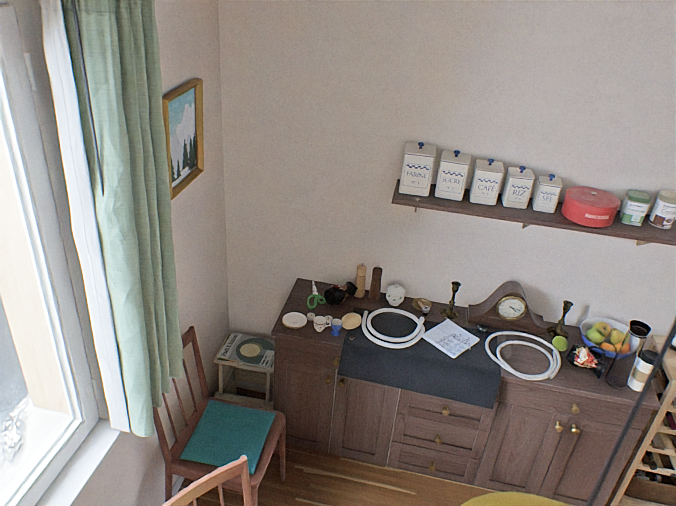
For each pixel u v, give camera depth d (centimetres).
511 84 217.5
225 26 230.2
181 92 197.0
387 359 236.6
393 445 265.2
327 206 261.0
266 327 305.8
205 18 216.9
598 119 216.9
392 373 238.1
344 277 278.6
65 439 168.5
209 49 225.2
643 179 224.4
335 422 265.9
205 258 258.7
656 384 257.9
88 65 124.9
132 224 144.2
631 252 240.4
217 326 291.5
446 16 210.6
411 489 279.5
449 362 234.1
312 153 249.6
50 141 139.7
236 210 272.9
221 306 292.5
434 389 236.7
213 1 221.5
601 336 241.7
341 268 276.3
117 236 143.9
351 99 233.8
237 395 295.5
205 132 234.9
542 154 228.1
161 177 162.1
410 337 244.7
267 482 277.9
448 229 253.6
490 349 243.4
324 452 278.1
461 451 257.6
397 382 239.4
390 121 234.9
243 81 240.0
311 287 276.2
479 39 212.0
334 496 273.5
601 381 230.7
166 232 171.4
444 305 270.0
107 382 170.2
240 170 261.6
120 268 148.5
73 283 159.2
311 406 265.2
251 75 238.0
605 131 218.5
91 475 167.8
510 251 252.3
